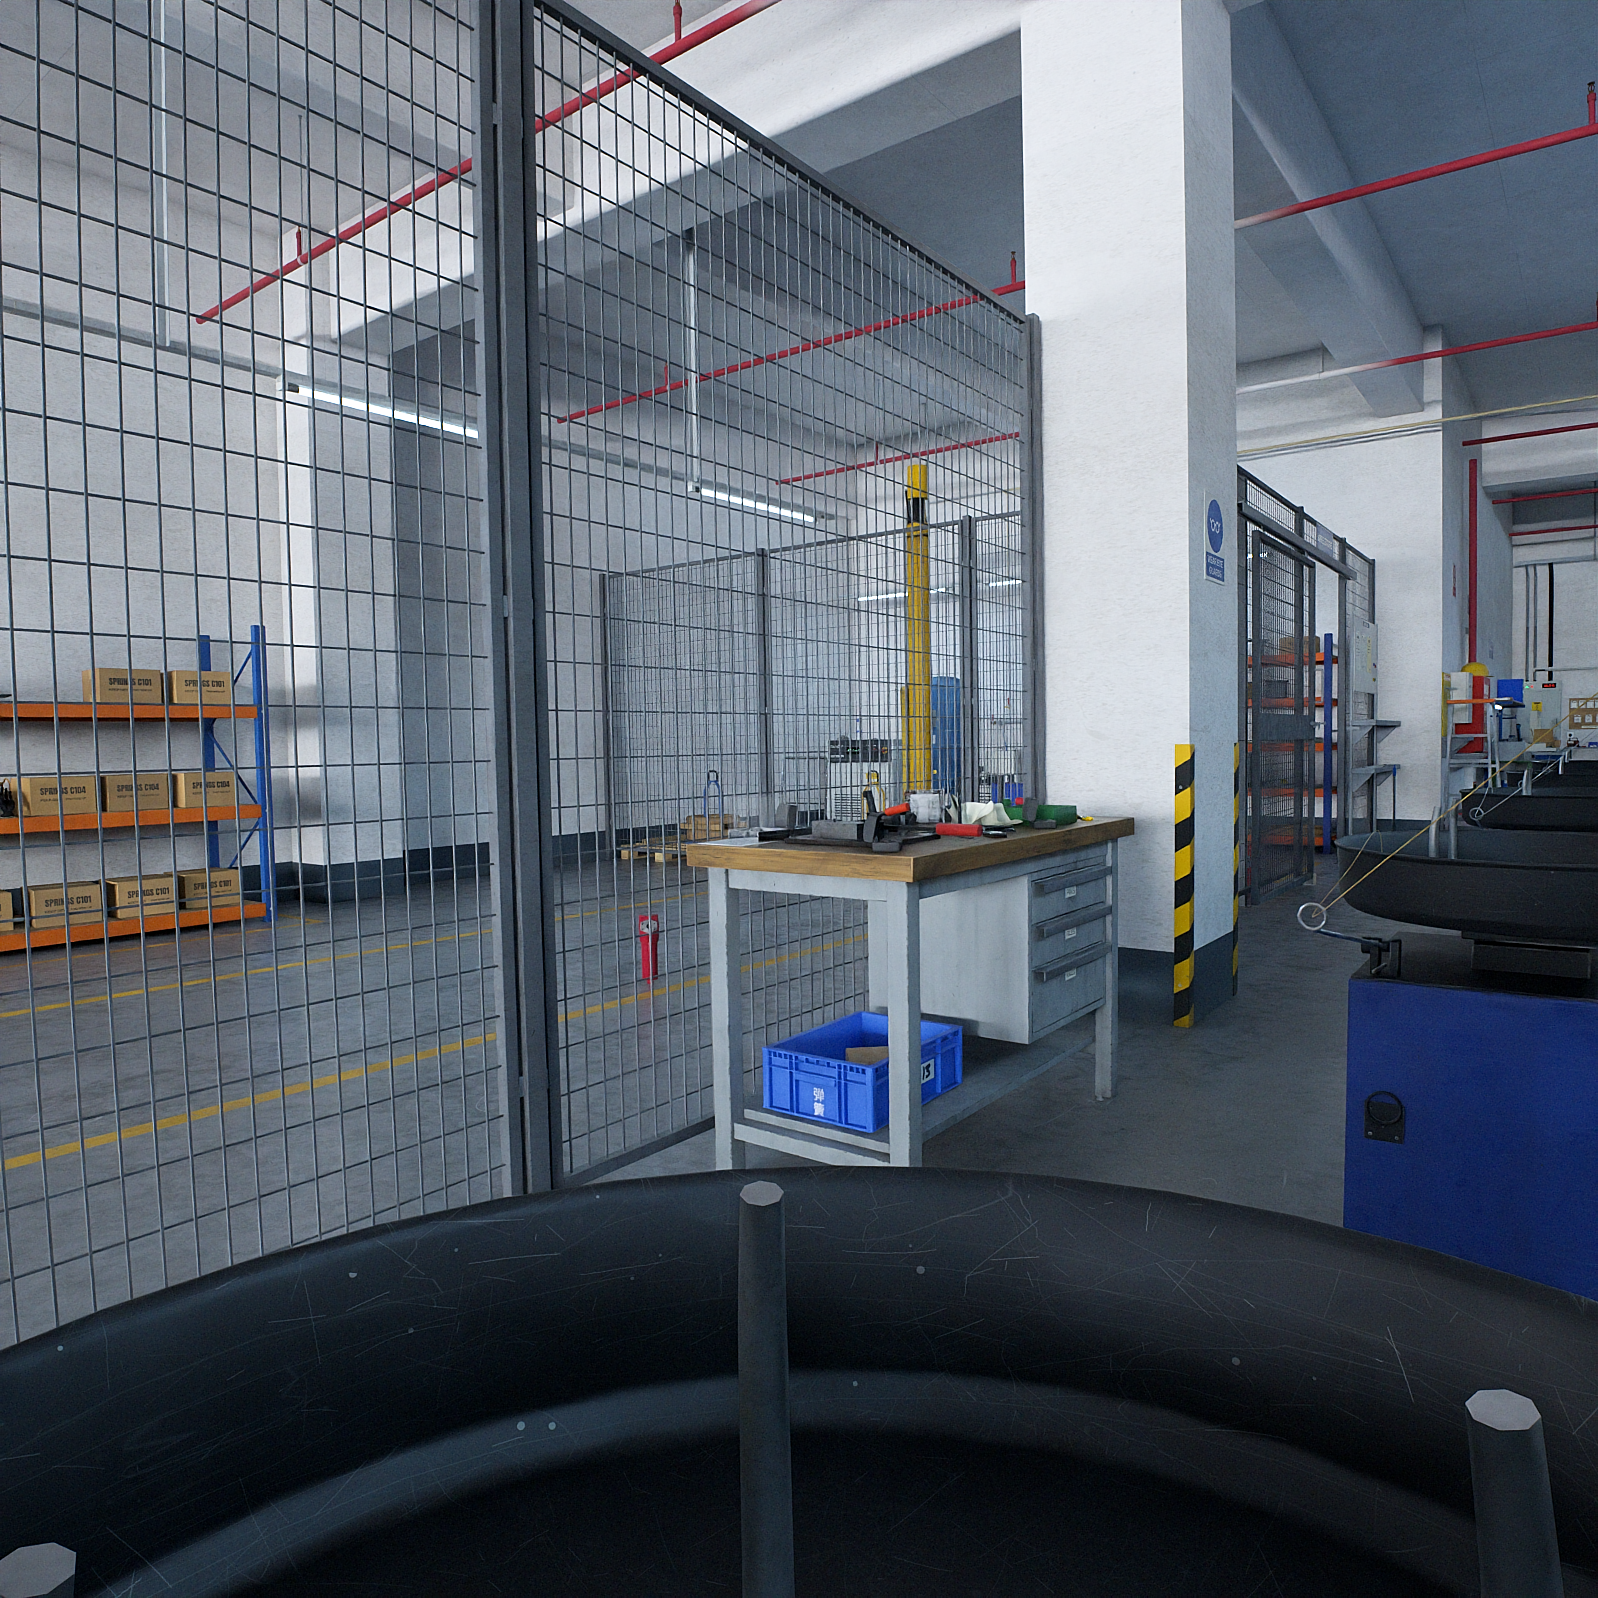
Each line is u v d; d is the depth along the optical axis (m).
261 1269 0.400
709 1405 0.470
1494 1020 1.645
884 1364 0.479
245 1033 3.917
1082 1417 0.454
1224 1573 0.377
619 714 9.957
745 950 5.392
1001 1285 0.469
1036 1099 3.068
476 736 8.715
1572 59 5.420
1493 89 5.702
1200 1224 0.437
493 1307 0.447
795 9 4.779
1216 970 4.048
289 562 1.755
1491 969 1.785
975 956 2.716
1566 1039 1.588
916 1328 0.477
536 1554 0.394
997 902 2.671
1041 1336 0.465
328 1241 0.417
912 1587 0.375
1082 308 3.878
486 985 4.679
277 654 7.394
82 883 5.933
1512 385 10.709
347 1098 3.167
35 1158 2.695
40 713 5.526
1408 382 8.505
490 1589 0.376
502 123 2.041
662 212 5.590
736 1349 0.478
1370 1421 0.398
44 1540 0.338
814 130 4.851
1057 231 3.917
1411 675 9.386
